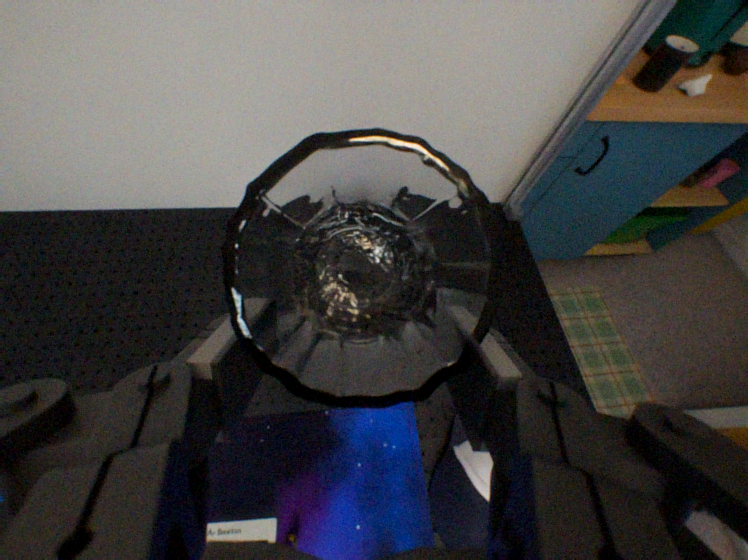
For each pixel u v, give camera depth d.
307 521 0.441
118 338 0.541
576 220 1.231
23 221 0.636
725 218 1.683
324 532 0.437
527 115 0.552
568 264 1.640
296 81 0.464
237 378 0.072
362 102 0.503
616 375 1.366
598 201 1.132
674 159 0.972
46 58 0.409
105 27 0.386
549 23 0.426
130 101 0.468
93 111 0.477
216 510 0.439
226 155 0.570
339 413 0.511
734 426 1.091
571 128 0.556
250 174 0.615
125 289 0.584
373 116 0.527
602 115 0.770
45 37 0.389
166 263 0.617
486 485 0.381
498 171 0.670
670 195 1.258
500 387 0.063
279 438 0.487
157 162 0.570
